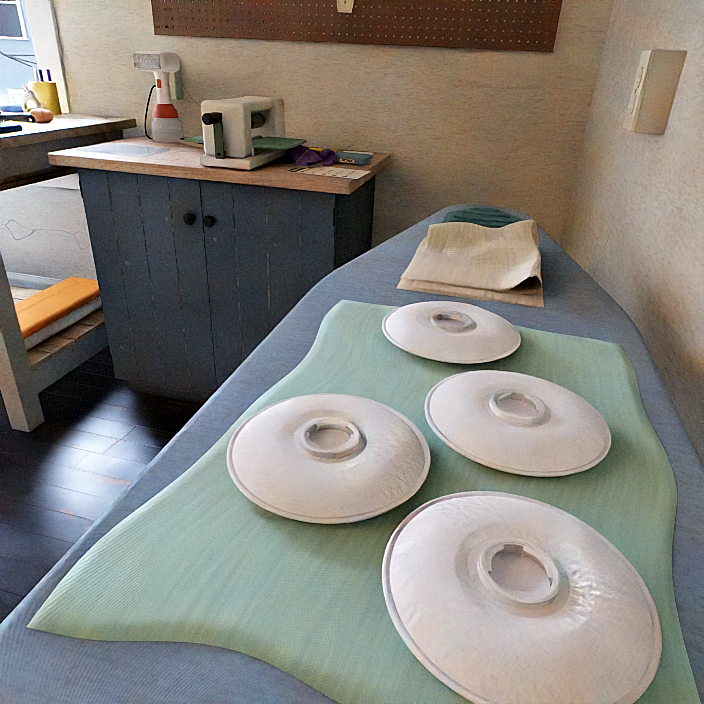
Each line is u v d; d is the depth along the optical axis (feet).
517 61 5.573
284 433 1.233
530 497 1.174
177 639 0.856
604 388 1.592
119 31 6.439
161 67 5.674
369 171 5.092
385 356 1.706
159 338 6.067
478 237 2.677
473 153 6.056
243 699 0.782
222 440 1.301
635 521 1.125
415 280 2.295
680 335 2.166
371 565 0.998
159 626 0.874
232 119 4.666
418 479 1.156
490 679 0.773
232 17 5.997
